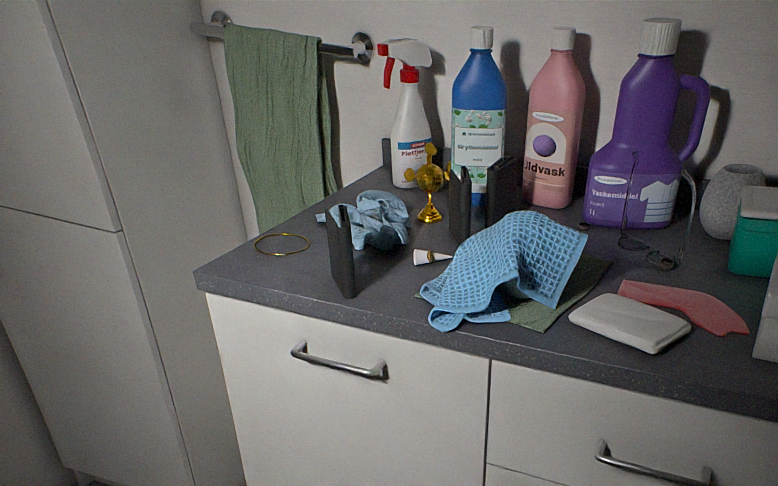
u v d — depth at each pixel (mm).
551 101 1183
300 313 981
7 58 1253
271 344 1038
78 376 1666
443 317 918
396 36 1339
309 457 1143
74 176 1338
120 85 1326
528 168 1264
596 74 1241
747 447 829
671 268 1057
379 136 1453
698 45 1167
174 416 1637
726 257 1103
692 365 837
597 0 1188
